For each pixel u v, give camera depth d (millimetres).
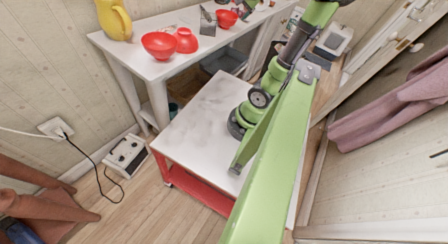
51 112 667
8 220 669
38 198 505
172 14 829
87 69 687
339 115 1543
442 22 997
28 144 663
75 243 813
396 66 1163
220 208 842
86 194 942
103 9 521
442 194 485
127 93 823
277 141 127
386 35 1993
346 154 1051
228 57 1511
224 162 582
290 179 109
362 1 2401
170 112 898
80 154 907
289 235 1017
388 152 760
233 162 470
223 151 608
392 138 790
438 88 599
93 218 811
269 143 125
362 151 929
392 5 2229
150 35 580
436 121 642
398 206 575
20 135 623
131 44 615
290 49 388
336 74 2381
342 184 909
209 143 616
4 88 516
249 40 1469
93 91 763
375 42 2079
